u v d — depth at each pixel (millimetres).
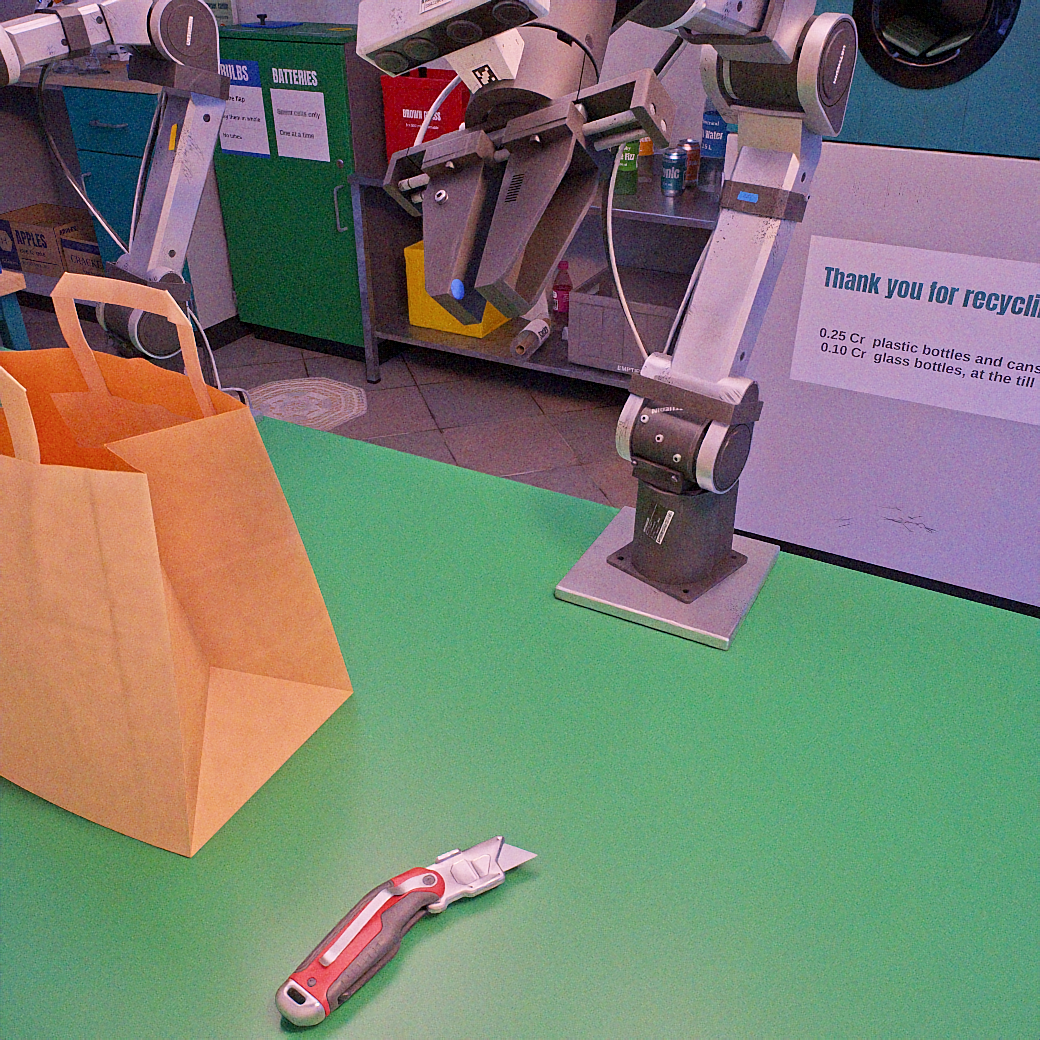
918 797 636
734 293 737
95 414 695
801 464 2101
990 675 738
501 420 2932
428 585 842
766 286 742
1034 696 718
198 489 588
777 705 711
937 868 588
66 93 3099
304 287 3214
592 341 2768
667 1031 503
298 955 541
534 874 586
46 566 529
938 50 1616
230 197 3187
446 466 1027
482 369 3263
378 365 3151
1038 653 760
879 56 1655
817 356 1972
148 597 523
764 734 686
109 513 506
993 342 1800
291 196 3064
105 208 3258
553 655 761
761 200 722
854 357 1937
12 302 1667
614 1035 501
